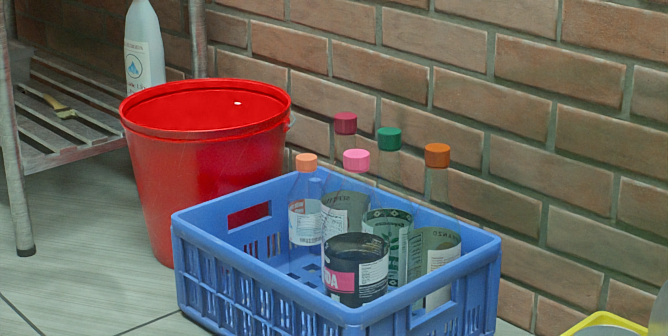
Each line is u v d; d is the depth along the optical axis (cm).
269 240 154.1
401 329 120.6
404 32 142.3
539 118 127.3
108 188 191.3
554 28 121.5
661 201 115.8
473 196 140.3
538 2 122.2
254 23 169.3
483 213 139.6
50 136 168.1
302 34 160.3
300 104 165.4
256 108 168.9
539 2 122.1
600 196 123.0
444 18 135.7
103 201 185.1
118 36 208.6
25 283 152.9
